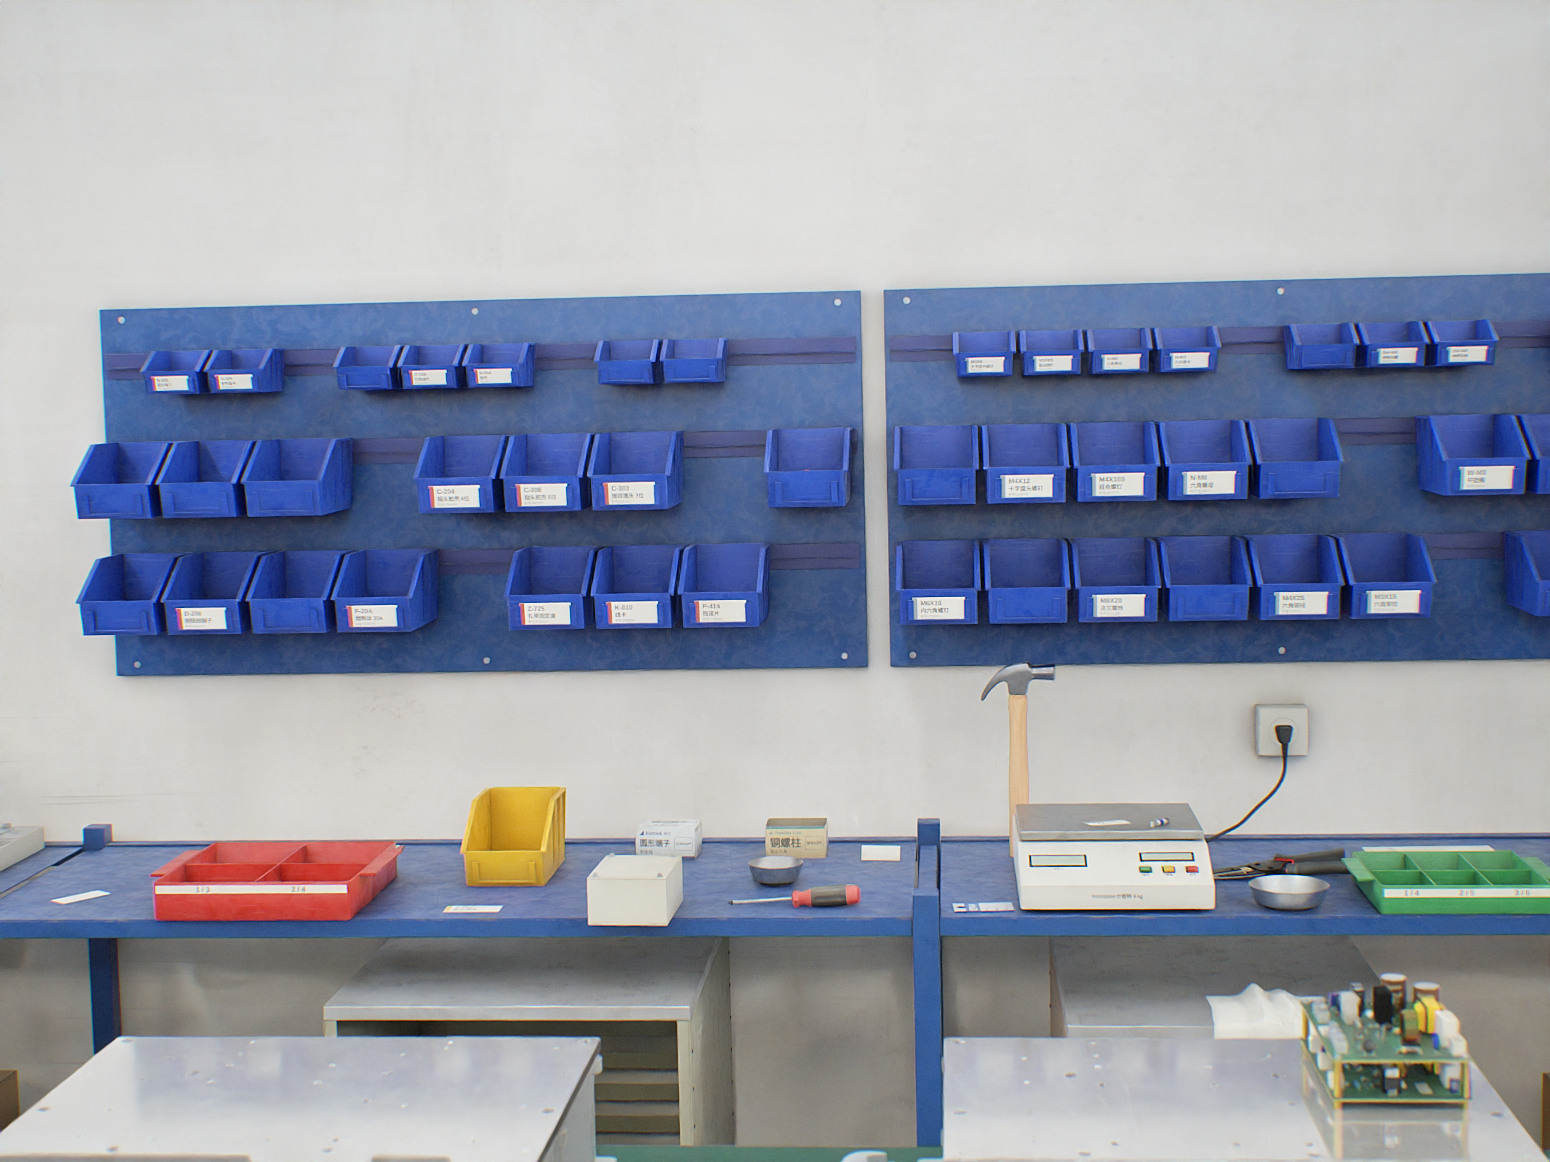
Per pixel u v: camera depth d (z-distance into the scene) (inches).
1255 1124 69.99
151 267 159.40
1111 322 153.63
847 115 154.67
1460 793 155.40
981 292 154.14
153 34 157.95
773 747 158.88
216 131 158.20
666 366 150.88
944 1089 74.06
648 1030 157.60
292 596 159.24
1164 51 152.64
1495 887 131.11
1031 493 146.69
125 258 159.49
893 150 154.64
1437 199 152.08
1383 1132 69.01
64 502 161.38
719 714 158.98
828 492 147.75
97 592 155.01
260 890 136.55
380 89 157.04
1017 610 147.46
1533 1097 156.82
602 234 156.70
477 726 160.43
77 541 161.55
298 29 157.12
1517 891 131.02
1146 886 133.30
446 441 157.41
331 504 153.23
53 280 160.04
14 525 161.82
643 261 156.64
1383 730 155.44
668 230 156.32
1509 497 152.56
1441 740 155.19
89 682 162.39
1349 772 155.87
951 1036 159.68
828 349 155.00
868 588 157.38
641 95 155.66
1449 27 151.05
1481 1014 156.60
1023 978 158.91
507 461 150.41
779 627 157.24
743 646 157.55
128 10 157.94
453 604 158.91
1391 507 153.24
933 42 153.80
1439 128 151.67
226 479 158.88
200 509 151.24
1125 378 153.89
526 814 151.90
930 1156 81.95
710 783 159.46
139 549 160.35
